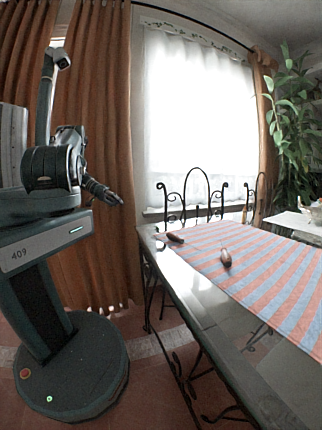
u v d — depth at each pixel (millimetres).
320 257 265
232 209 1228
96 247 754
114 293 837
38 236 247
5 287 288
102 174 697
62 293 849
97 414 234
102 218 732
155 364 541
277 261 297
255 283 240
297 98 718
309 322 122
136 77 785
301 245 348
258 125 1178
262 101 973
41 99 357
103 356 425
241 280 257
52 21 427
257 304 189
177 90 856
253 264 304
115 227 780
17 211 211
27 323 327
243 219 584
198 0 617
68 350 422
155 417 281
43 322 385
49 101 380
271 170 1107
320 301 147
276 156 1113
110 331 555
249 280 252
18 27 379
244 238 453
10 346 465
